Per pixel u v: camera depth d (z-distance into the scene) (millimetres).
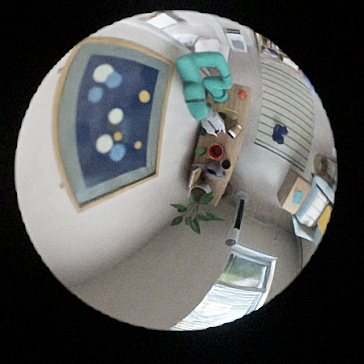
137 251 771
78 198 244
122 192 410
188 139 744
